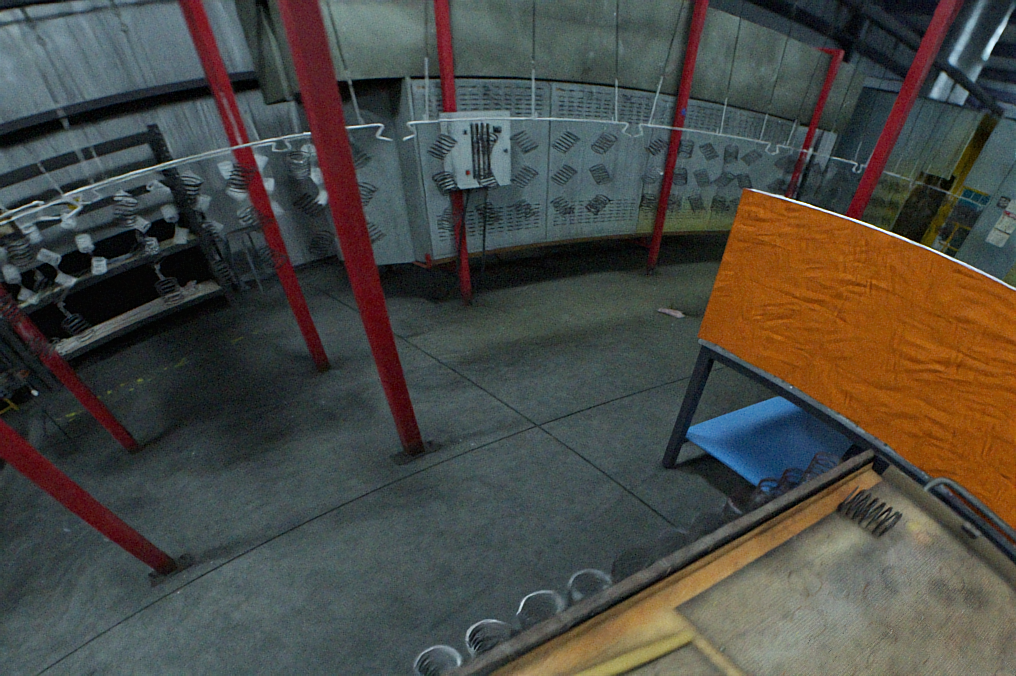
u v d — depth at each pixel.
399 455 2.092
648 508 1.974
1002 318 0.657
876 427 1.135
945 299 0.726
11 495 2.013
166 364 2.692
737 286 1.131
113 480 2.045
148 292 2.871
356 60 1.060
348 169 0.802
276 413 2.291
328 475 2.034
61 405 2.510
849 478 1.031
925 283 0.733
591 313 2.952
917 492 1.008
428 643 1.635
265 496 1.968
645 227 2.989
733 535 0.896
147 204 2.235
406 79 1.241
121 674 1.505
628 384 2.454
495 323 2.826
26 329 1.191
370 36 0.967
